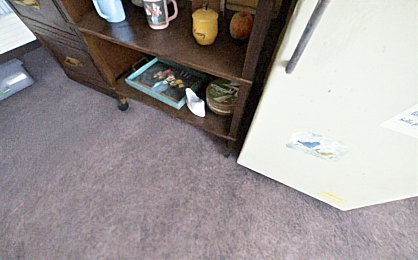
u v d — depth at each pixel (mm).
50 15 738
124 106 1000
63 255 628
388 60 272
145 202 728
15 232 670
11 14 911
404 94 297
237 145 891
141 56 1062
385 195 500
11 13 912
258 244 647
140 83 892
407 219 706
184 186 769
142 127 952
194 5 666
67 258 623
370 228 684
